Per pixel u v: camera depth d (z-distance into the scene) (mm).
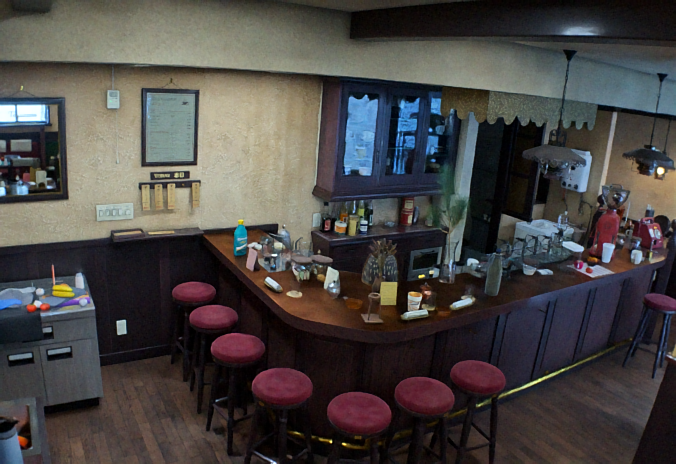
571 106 3711
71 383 3243
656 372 4393
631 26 1358
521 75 3300
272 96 4101
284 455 2722
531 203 5529
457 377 2959
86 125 3433
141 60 2104
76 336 3186
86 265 3677
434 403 2680
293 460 2814
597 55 3297
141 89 3563
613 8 1398
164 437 3218
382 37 2351
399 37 2252
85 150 3474
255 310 3599
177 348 4237
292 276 3373
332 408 2587
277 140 4228
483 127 8382
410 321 2859
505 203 5842
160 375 3908
